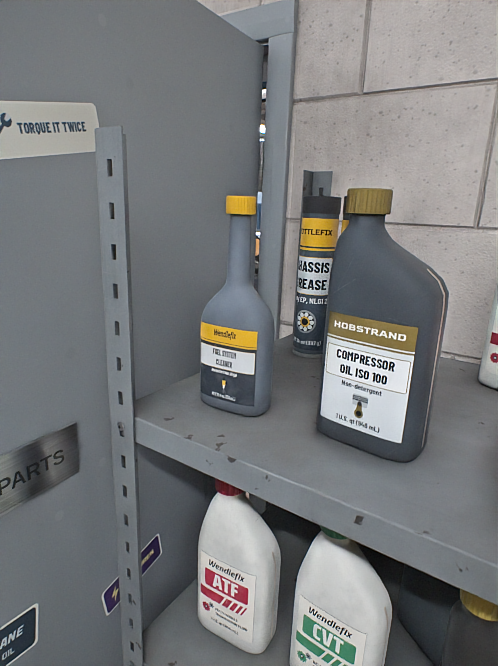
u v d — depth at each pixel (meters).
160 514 0.753
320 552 0.493
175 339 0.706
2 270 0.444
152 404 0.497
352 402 0.408
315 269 0.637
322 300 0.650
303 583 0.510
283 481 0.370
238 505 0.553
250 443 0.422
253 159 0.816
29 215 0.458
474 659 0.396
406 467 0.392
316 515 0.358
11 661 0.535
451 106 0.645
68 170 0.489
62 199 0.488
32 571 0.540
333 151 0.756
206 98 0.671
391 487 0.362
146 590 0.755
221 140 0.721
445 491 0.360
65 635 0.607
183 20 0.601
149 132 0.583
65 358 0.528
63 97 0.469
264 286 0.877
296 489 0.364
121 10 0.513
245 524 0.547
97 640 0.667
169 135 0.616
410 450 0.391
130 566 0.525
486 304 0.674
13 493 0.495
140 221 0.596
